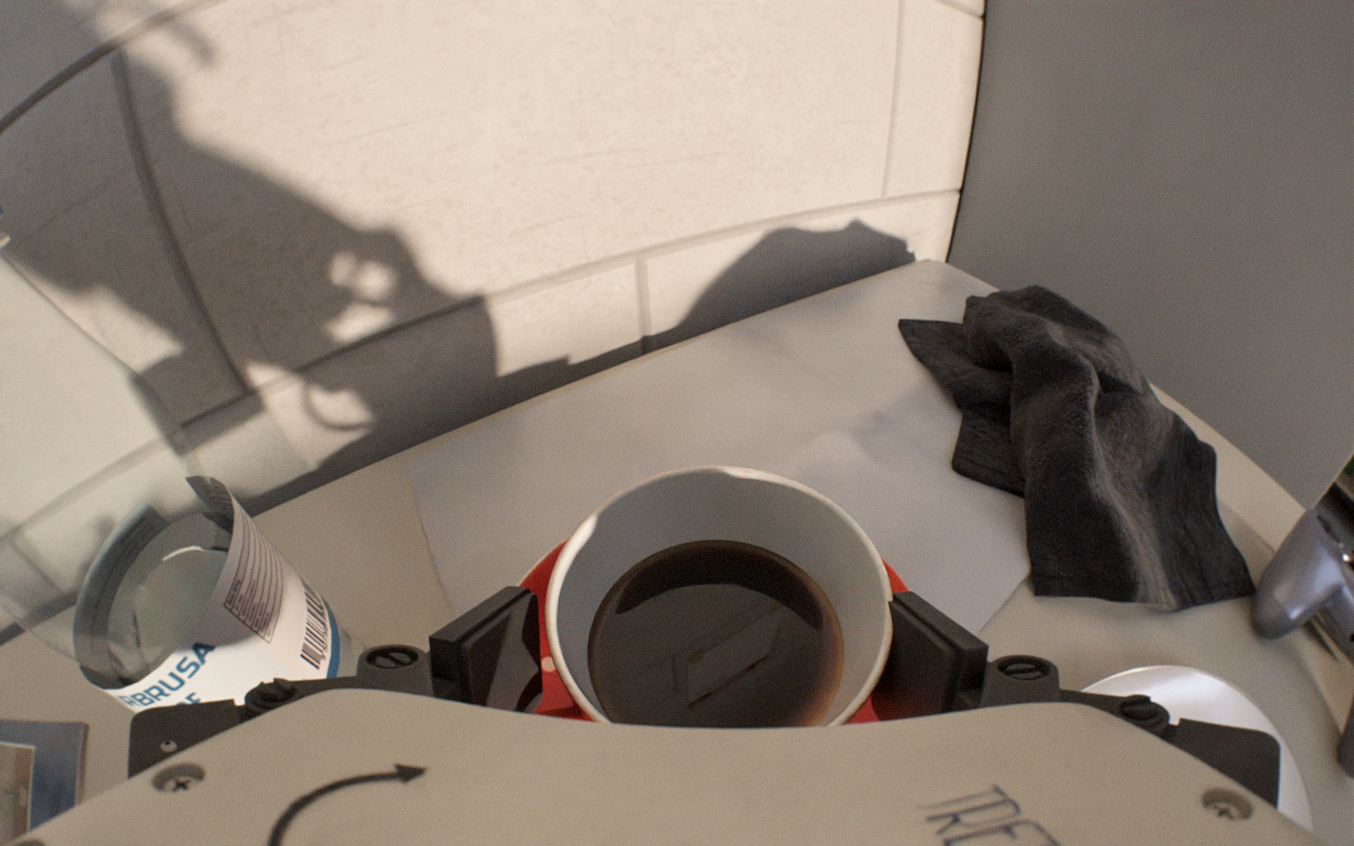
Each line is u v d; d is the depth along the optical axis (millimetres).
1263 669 103
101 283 125
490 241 245
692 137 271
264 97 139
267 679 79
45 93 59
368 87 166
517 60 195
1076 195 339
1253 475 195
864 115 328
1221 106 173
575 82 217
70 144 82
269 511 222
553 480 239
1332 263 128
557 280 283
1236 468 204
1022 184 385
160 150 119
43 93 58
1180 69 189
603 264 295
